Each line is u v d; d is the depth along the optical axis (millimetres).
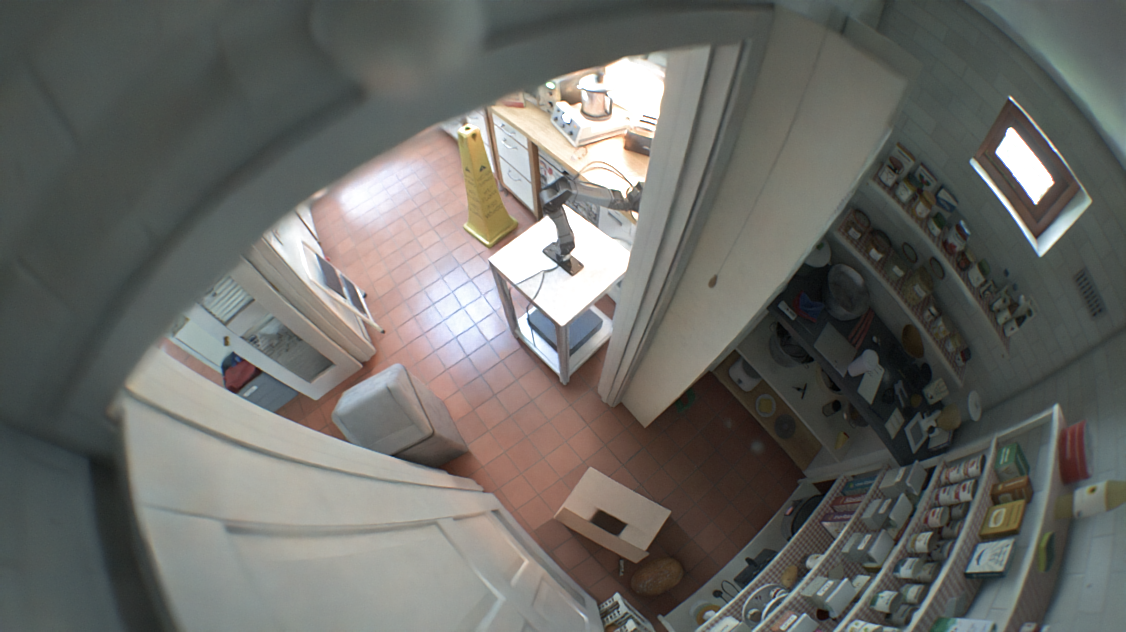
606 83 1749
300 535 318
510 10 208
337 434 1987
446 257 2668
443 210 2910
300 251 1702
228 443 328
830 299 1354
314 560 298
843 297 1448
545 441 2027
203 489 196
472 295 2506
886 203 1105
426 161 3244
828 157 448
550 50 245
